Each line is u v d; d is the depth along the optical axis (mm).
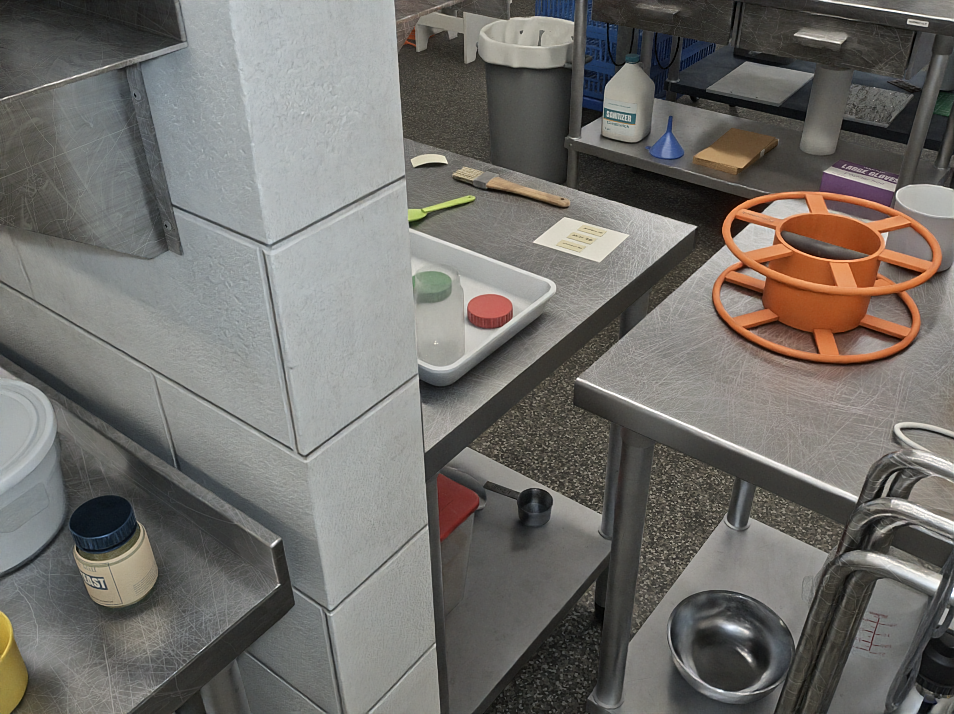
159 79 646
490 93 3352
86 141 657
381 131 712
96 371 977
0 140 608
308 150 658
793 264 1121
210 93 617
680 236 1353
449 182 1515
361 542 899
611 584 1300
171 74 635
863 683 1485
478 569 1672
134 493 932
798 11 2450
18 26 638
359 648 969
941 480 936
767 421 1015
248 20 577
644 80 3034
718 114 3314
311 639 962
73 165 656
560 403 2457
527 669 1789
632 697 1471
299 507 832
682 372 1091
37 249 920
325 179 682
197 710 1366
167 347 843
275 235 661
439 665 1291
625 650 1383
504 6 853
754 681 1483
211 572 846
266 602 826
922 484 931
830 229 1198
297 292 701
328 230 704
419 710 1145
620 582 1285
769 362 1104
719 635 1550
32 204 642
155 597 823
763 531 1756
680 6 2662
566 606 1614
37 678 757
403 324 826
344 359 776
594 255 1310
